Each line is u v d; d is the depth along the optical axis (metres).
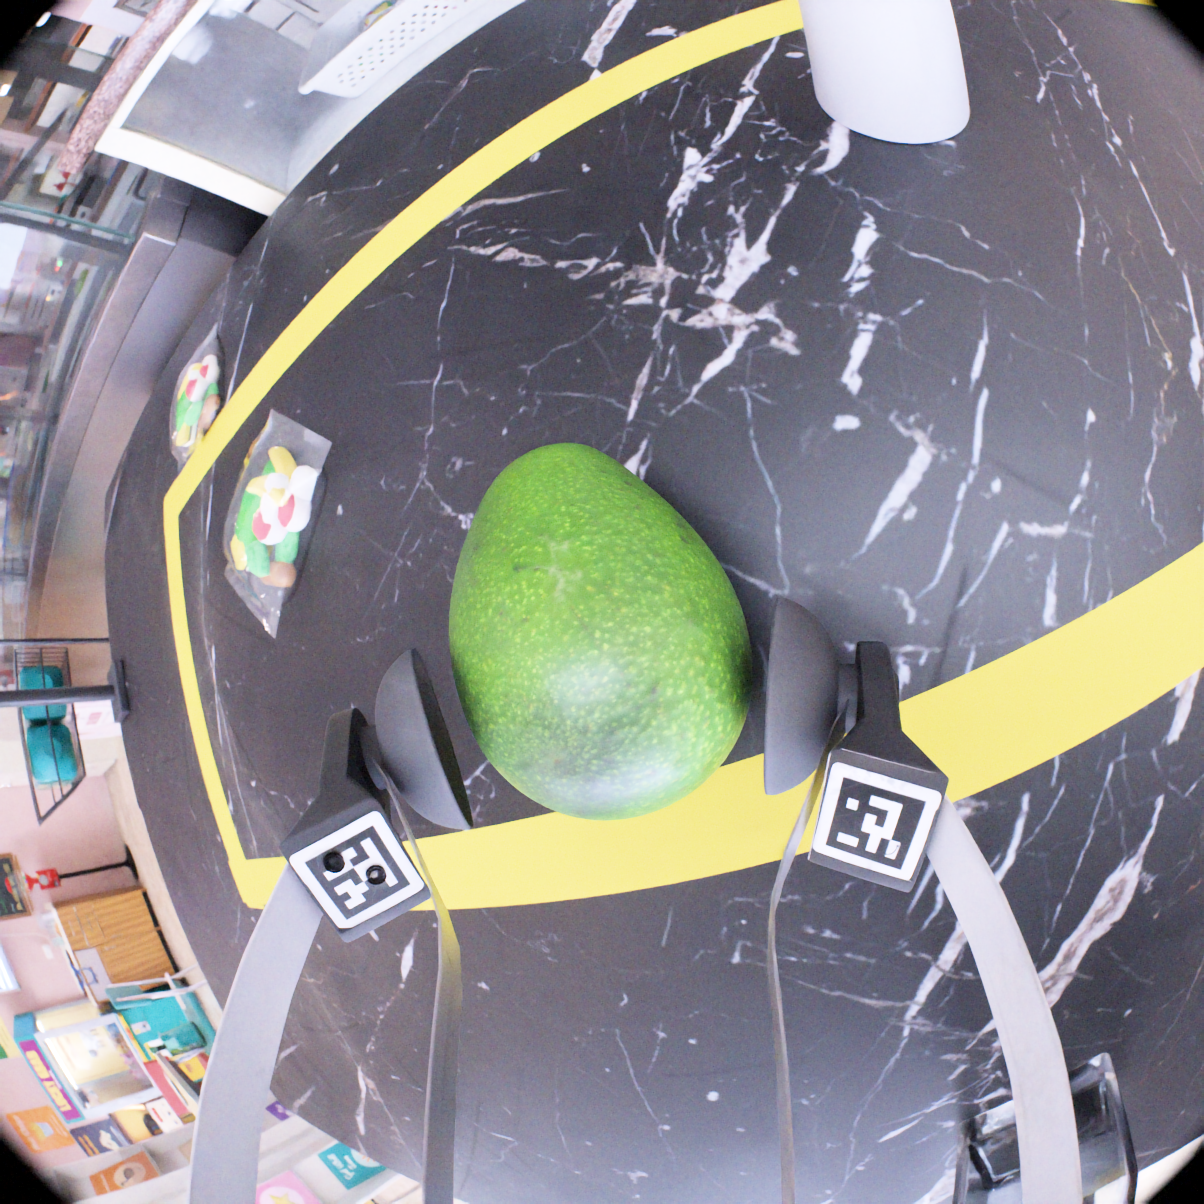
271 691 0.266
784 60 0.140
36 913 1.938
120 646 0.443
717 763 0.112
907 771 0.069
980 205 0.115
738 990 0.151
